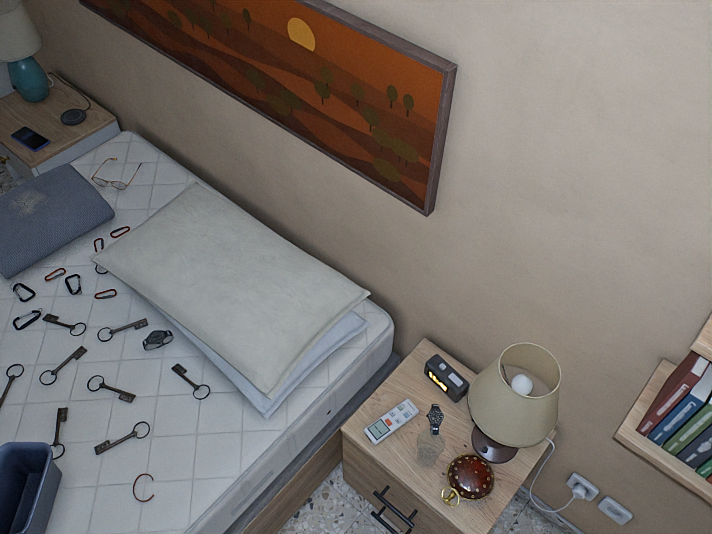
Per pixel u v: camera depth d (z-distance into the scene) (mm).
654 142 976
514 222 1301
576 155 1091
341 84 1365
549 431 1399
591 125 1034
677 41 861
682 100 906
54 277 1898
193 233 1688
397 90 1257
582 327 1357
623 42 913
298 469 1803
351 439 1646
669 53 878
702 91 879
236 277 1595
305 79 1443
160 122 2224
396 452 1615
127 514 1475
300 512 2036
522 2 983
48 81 2582
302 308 1564
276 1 1344
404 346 1995
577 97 1020
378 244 1722
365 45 1241
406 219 1559
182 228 1700
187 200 1783
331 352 1694
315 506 2049
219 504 1515
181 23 1663
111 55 2159
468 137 1242
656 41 880
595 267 1223
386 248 1707
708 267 1048
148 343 1723
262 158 1873
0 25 2178
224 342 1512
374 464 1642
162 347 1760
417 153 1334
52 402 1650
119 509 1482
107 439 1589
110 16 1921
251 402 1597
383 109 1321
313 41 1341
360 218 1703
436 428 1617
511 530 2010
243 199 2144
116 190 2144
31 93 2440
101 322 1809
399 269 1728
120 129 2540
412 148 1335
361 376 1837
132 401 1655
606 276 1218
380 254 1748
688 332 1163
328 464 2031
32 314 1822
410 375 1755
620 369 1356
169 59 1891
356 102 1368
